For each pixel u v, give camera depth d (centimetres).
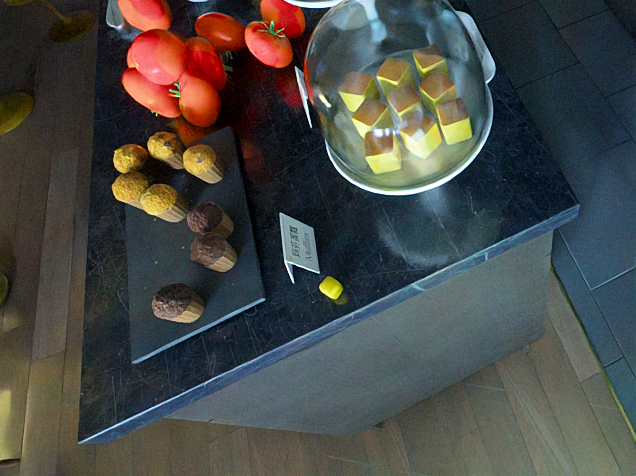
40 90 216.0
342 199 65.8
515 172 66.3
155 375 55.4
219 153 69.1
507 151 68.1
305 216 64.8
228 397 67.0
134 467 137.0
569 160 180.3
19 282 168.6
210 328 57.8
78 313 161.5
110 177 70.0
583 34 213.2
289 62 77.9
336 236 63.0
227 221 61.2
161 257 61.3
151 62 64.7
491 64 75.2
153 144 63.5
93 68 221.1
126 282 61.5
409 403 126.9
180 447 138.9
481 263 64.0
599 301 153.0
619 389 139.7
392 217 63.9
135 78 67.7
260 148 71.0
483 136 56.2
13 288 167.6
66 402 147.1
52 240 176.4
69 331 158.5
